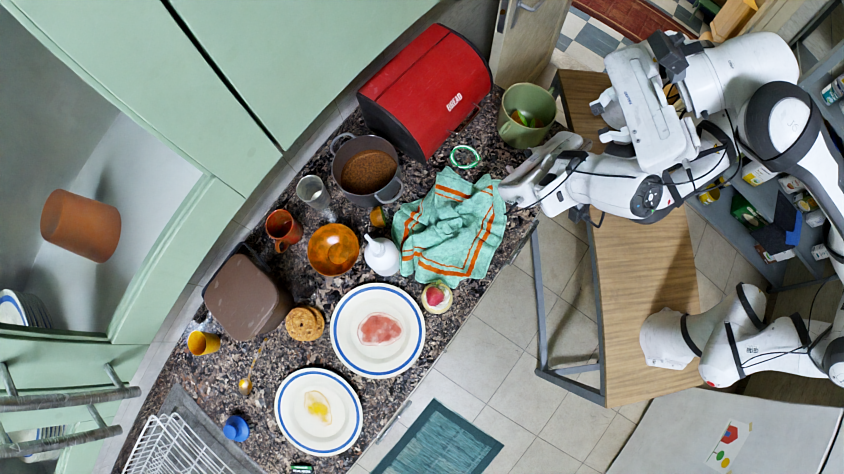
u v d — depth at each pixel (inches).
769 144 9.67
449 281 34.67
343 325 33.67
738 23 43.54
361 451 31.04
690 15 90.70
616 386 34.33
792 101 8.32
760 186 52.90
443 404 63.76
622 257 37.93
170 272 11.09
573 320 67.14
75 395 6.70
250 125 10.89
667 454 45.29
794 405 26.28
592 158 20.61
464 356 66.09
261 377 32.94
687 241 38.16
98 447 10.09
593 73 44.44
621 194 17.99
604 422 61.57
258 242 36.52
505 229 36.29
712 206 67.11
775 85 9.03
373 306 34.53
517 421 62.56
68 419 7.86
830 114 26.62
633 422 61.22
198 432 31.32
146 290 10.24
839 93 24.37
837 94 24.19
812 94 27.56
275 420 31.80
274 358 33.45
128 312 9.76
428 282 34.04
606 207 19.50
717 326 23.41
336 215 37.05
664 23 88.41
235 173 11.66
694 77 13.10
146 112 6.91
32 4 2.55
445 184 35.89
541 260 70.31
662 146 14.98
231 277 29.17
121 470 29.06
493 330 67.18
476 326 67.46
